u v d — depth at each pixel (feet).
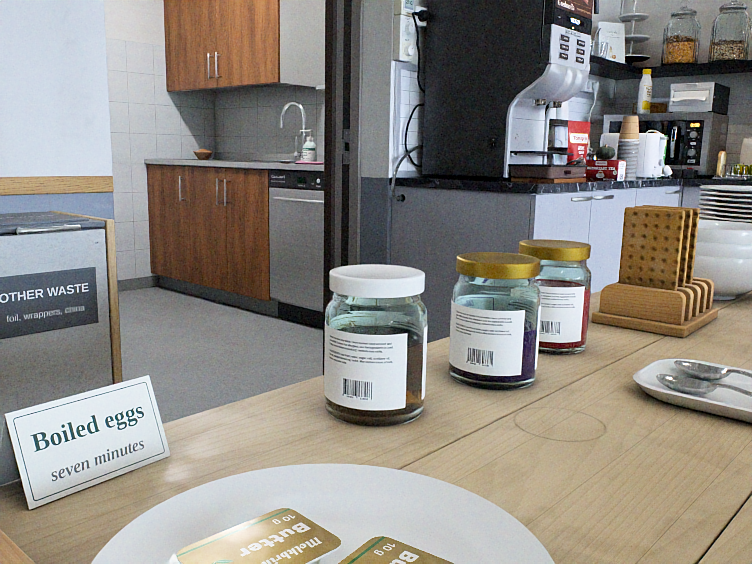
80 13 5.390
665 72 11.383
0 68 5.024
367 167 8.567
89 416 1.267
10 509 1.157
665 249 2.413
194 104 16.331
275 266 12.983
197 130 16.488
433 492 1.129
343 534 1.058
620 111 12.611
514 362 1.775
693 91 10.553
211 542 0.948
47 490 1.181
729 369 1.838
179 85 15.358
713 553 1.068
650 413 1.651
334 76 8.710
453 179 7.952
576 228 7.904
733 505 1.218
